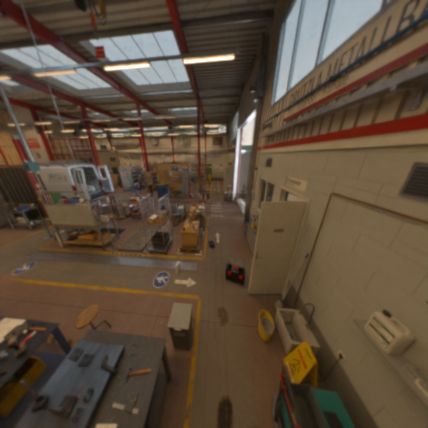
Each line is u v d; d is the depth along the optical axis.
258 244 2.543
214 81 7.132
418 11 1.032
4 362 1.478
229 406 1.672
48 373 1.800
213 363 2.021
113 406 1.189
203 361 2.043
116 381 1.328
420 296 1.010
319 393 1.385
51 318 2.622
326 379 1.819
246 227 5.089
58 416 1.102
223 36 4.503
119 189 12.987
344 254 1.599
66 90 7.831
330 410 1.293
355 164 1.491
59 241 4.634
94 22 1.970
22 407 1.557
